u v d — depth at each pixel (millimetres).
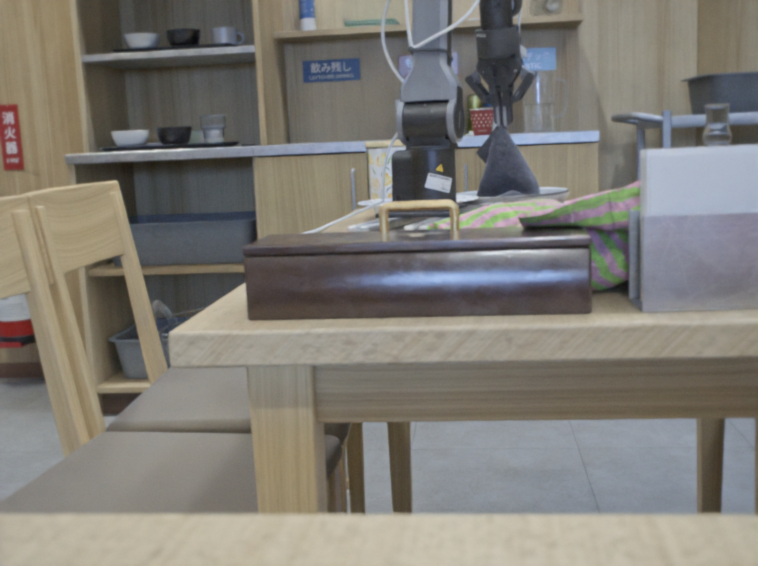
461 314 736
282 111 3229
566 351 697
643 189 726
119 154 2881
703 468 1820
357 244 737
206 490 1160
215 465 1248
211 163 3392
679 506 2134
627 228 764
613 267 790
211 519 362
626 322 691
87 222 1690
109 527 358
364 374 783
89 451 1330
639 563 309
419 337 707
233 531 349
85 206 1693
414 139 1309
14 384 3538
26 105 3451
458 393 777
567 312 725
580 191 2751
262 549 333
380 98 3287
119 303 3261
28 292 1371
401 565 316
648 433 2647
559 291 723
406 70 3258
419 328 707
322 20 3264
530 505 2179
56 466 1273
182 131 2927
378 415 788
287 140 3302
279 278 749
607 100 3225
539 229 773
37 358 3617
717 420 1800
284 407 779
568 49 3191
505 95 1661
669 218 705
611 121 3235
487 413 778
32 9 3388
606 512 2120
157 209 3443
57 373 1387
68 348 1457
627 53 3192
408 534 340
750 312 703
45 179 3491
